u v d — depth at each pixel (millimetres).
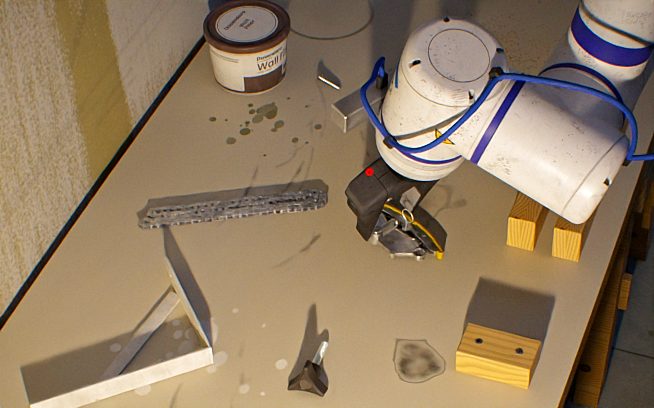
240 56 1904
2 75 1574
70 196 1804
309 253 1756
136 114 1924
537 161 1449
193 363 1629
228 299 1708
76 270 1745
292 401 1606
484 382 1619
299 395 1611
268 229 1784
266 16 1939
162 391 1618
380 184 1618
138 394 1615
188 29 2012
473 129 1456
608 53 1490
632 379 2678
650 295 2818
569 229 1712
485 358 1601
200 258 1754
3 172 1631
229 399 1609
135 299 1711
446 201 1812
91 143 1822
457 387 1615
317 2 2097
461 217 1793
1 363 1648
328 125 1912
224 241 1772
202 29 2057
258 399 1608
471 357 1606
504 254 1749
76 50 1721
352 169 1854
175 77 2012
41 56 1645
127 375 1601
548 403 1597
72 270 1745
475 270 1733
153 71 1940
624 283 2509
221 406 1602
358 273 1732
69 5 1676
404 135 1512
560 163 1444
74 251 1766
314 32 2048
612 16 1457
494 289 1712
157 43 1929
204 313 1694
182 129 1913
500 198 1814
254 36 1909
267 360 1645
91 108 1798
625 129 1884
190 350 1656
